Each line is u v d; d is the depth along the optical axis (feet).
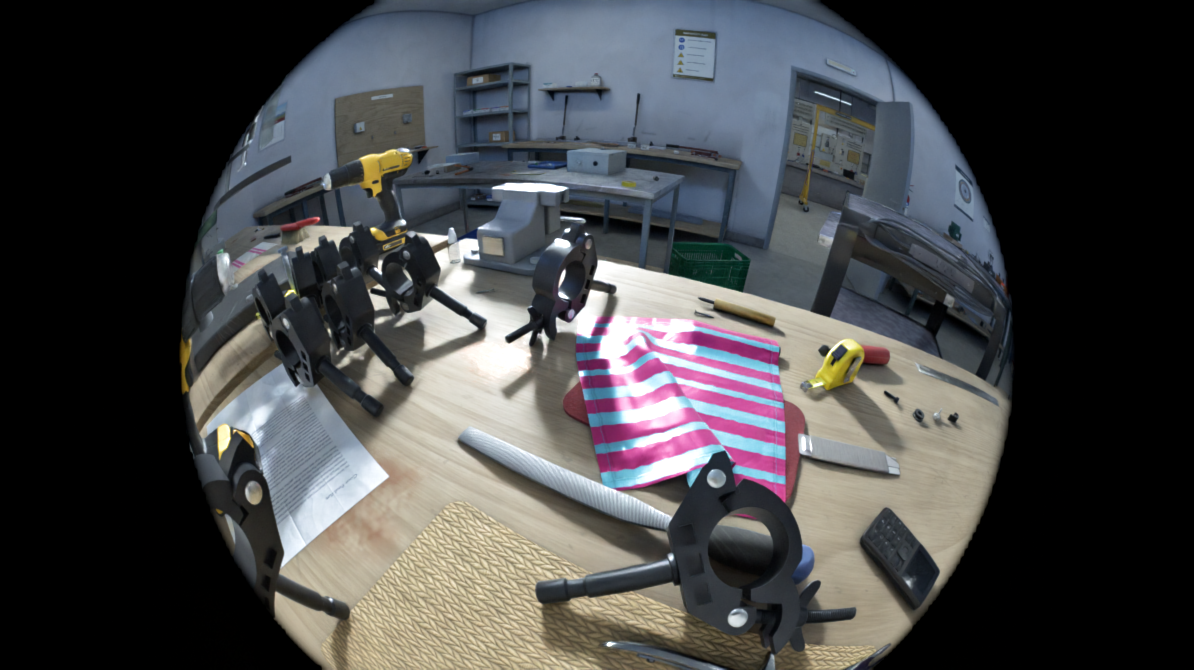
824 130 27.788
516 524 0.808
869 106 23.010
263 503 0.341
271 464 0.811
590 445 1.024
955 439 0.976
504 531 0.780
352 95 7.463
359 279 1.094
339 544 0.677
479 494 0.868
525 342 1.420
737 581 0.691
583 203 12.863
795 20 6.353
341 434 0.967
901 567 0.582
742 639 0.563
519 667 0.518
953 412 1.113
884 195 7.578
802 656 0.494
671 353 1.382
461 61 10.969
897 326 3.337
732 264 7.852
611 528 0.814
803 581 0.666
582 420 1.085
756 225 11.476
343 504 0.773
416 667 0.469
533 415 1.109
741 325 1.604
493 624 0.591
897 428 1.065
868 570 0.648
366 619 0.530
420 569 0.669
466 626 0.578
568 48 10.070
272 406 1.013
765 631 0.538
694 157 9.124
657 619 0.620
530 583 0.679
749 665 0.507
